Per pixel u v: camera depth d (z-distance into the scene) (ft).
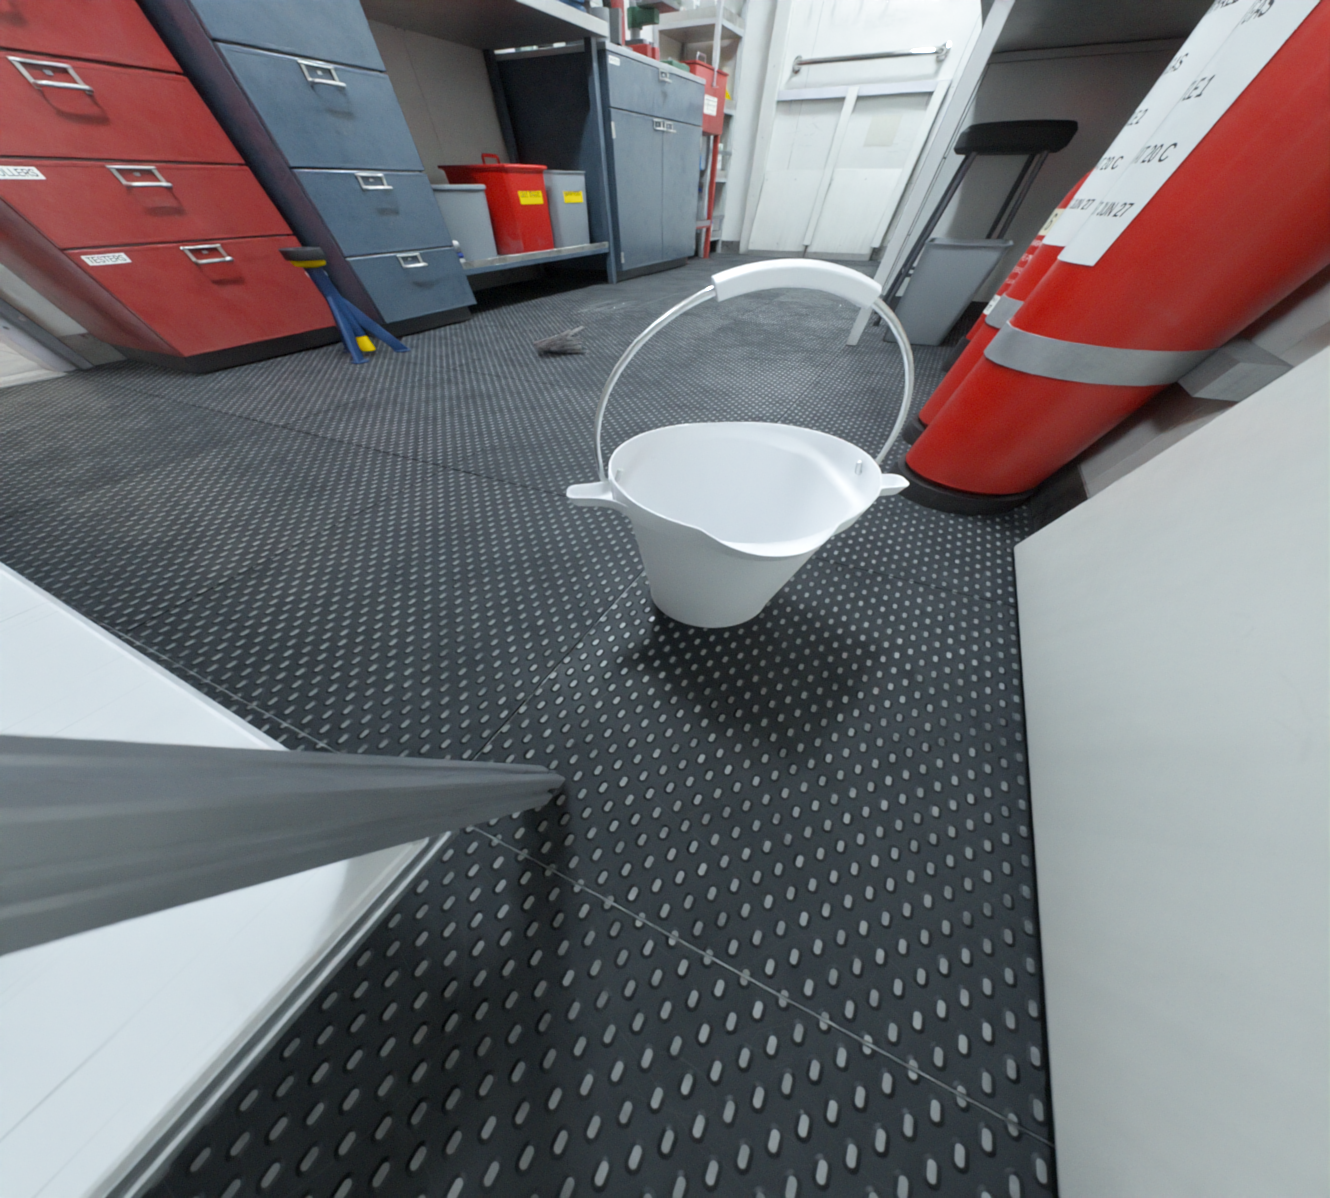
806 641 1.551
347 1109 0.762
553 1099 0.771
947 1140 0.737
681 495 1.481
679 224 8.050
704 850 1.061
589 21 4.658
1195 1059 0.612
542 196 5.571
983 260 3.683
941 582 1.782
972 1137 0.740
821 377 3.721
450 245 4.602
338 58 3.217
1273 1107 0.532
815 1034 0.830
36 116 2.531
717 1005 0.859
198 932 0.441
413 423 2.993
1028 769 1.209
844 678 1.434
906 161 8.226
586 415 3.096
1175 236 1.124
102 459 2.598
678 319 5.377
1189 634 0.945
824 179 8.867
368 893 0.469
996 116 4.049
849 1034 0.837
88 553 1.927
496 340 4.632
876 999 0.866
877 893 0.996
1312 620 0.754
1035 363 1.504
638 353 4.263
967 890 1.000
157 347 3.580
